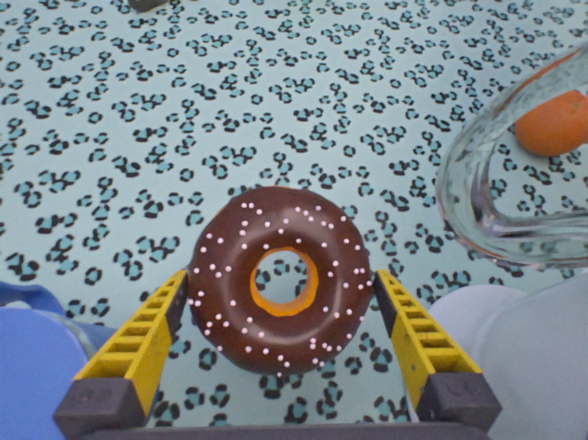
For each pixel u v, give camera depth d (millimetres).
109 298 234
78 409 99
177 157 286
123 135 290
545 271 271
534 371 132
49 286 234
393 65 355
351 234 167
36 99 298
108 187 269
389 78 347
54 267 240
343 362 230
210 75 328
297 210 158
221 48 344
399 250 268
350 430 94
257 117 311
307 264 176
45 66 315
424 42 375
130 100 307
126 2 360
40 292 210
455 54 371
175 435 91
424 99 338
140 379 116
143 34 343
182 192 273
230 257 152
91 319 227
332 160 298
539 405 126
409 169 301
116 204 264
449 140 319
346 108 325
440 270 264
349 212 278
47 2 350
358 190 288
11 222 250
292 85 331
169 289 155
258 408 214
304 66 343
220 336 154
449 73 357
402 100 335
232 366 223
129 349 126
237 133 302
